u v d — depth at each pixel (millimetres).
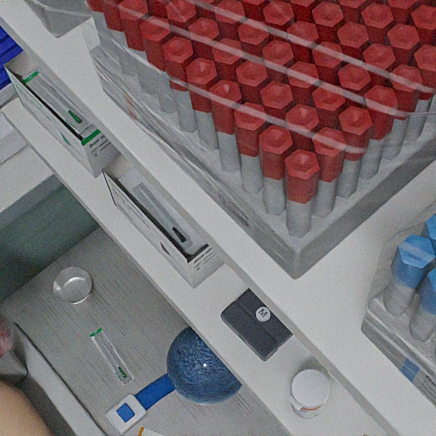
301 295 452
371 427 686
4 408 927
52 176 1034
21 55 783
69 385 1061
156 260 759
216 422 1032
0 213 1013
